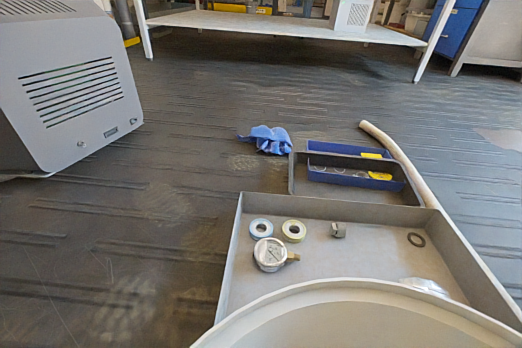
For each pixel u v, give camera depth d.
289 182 0.610
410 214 0.548
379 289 0.173
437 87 1.552
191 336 0.371
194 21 1.661
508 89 1.619
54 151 0.592
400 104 1.255
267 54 2.027
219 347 0.141
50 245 0.480
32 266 0.443
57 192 0.597
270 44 2.410
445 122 1.102
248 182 0.674
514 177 0.777
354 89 1.410
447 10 1.330
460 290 0.455
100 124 0.690
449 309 0.164
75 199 0.582
